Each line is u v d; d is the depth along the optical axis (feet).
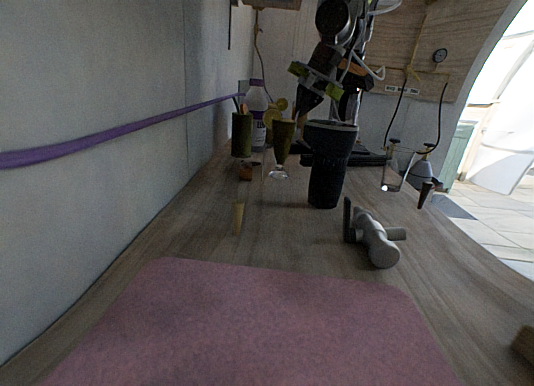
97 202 0.976
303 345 0.815
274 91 5.367
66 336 0.788
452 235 1.591
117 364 0.708
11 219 0.682
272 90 5.361
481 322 0.991
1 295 0.701
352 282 1.101
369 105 5.400
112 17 0.974
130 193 1.204
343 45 1.687
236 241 1.317
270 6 2.975
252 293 0.991
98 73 0.912
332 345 0.824
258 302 0.954
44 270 0.780
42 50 0.738
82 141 0.802
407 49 4.915
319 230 1.495
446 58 4.956
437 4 4.674
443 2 4.668
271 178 2.208
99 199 0.986
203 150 2.321
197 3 1.790
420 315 0.967
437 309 1.023
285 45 5.031
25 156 0.642
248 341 0.810
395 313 0.966
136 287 0.962
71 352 0.733
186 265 1.098
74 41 0.822
